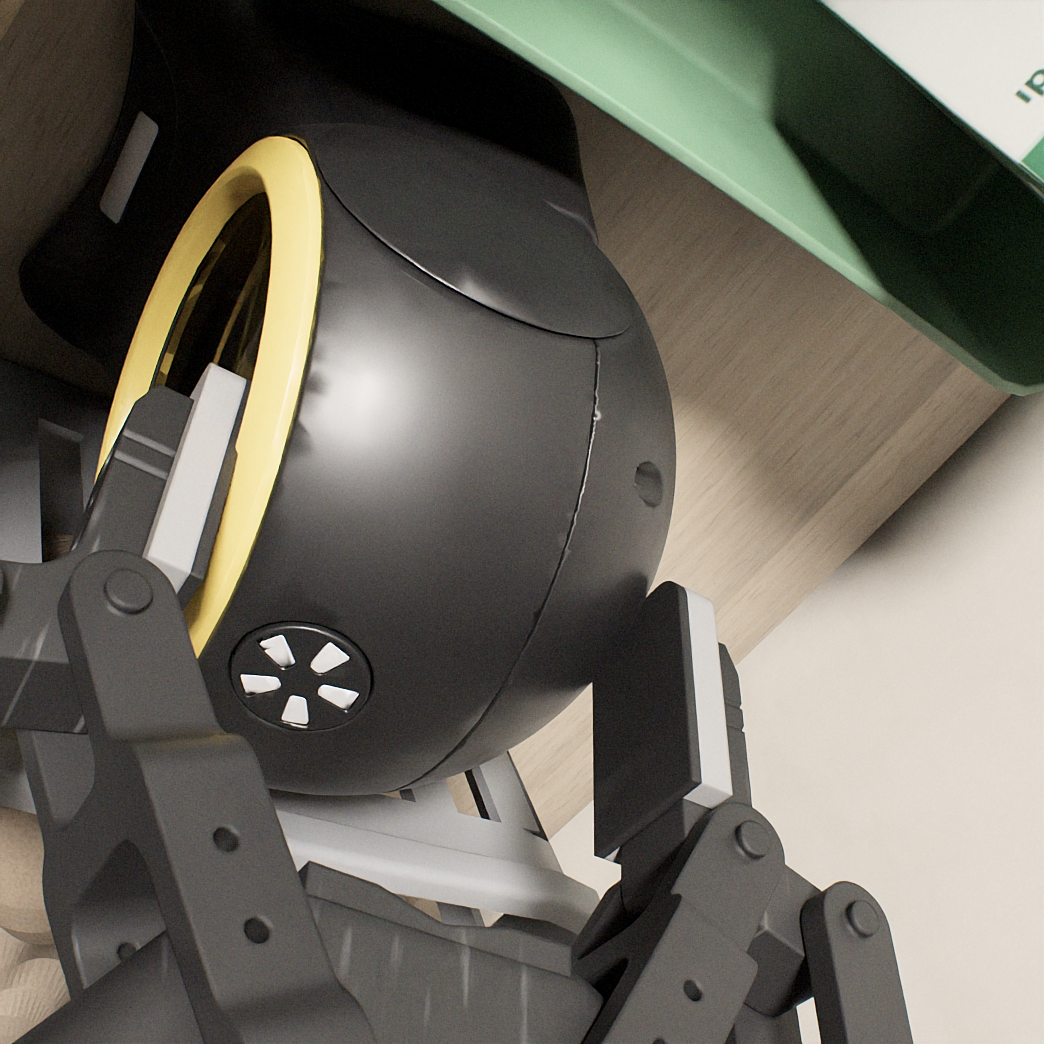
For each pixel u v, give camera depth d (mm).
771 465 363
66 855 128
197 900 107
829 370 344
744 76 274
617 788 177
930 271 297
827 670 401
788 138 283
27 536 230
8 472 242
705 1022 130
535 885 236
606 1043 121
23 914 320
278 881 113
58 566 134
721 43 268
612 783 179
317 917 120
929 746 362
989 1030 315
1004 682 349
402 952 123
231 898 109
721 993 133
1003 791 338
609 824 175
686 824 162
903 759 367
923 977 336
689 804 165
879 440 368
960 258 308
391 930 124
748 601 401
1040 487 360
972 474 381
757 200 229
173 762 115
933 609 377
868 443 367
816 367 342
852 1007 150
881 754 374
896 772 368
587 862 456
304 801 222
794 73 277
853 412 357
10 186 250
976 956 326
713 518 371
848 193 289
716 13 262
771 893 155
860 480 377
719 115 252
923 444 374
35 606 129
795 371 341
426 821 239
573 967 154
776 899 162
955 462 388
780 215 233
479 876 228
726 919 148
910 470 380
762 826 160
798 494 374
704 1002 131
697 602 187
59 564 134
